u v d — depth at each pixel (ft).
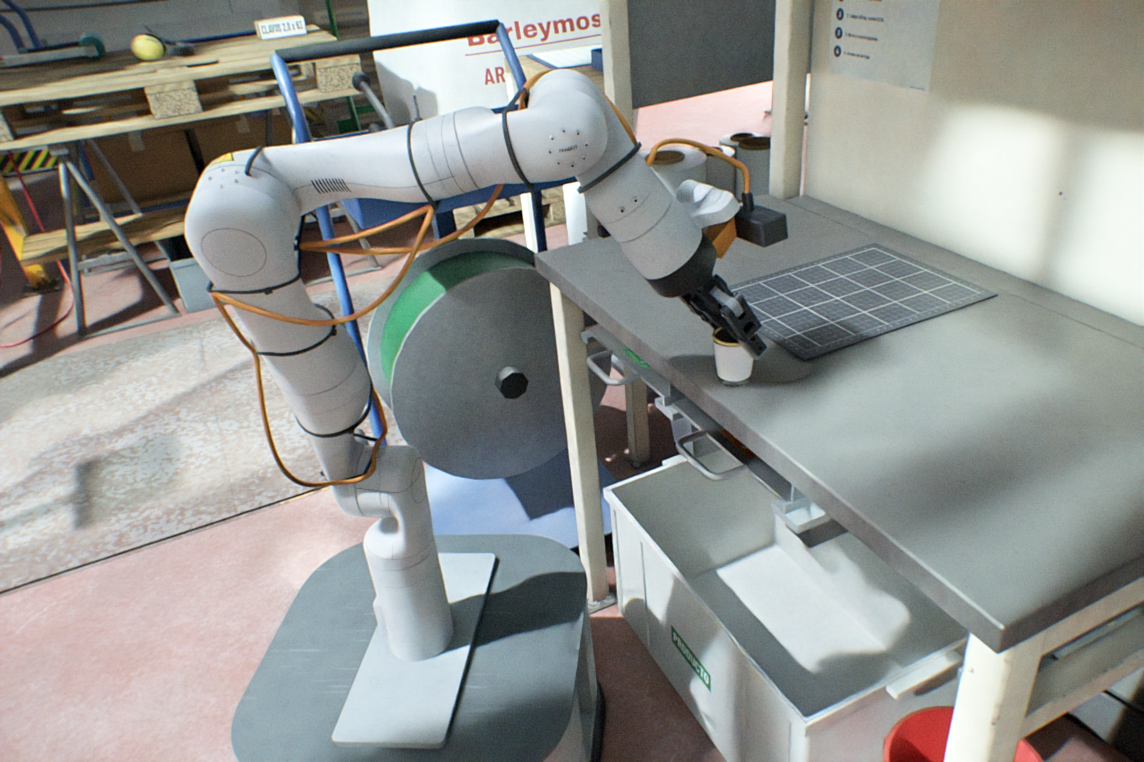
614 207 2.563
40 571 6.255
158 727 4.997
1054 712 2.480
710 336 3.451
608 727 4.765
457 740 3.624
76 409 8.279
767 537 5.884
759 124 15.609
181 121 9.005
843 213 4.534
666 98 5.582
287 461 7.244
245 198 2.453
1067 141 3.317
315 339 2.832
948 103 3.771
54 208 14.158
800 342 3.326
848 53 4.225
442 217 5.561
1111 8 3.032
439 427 5.229
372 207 4.356
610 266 4.160
